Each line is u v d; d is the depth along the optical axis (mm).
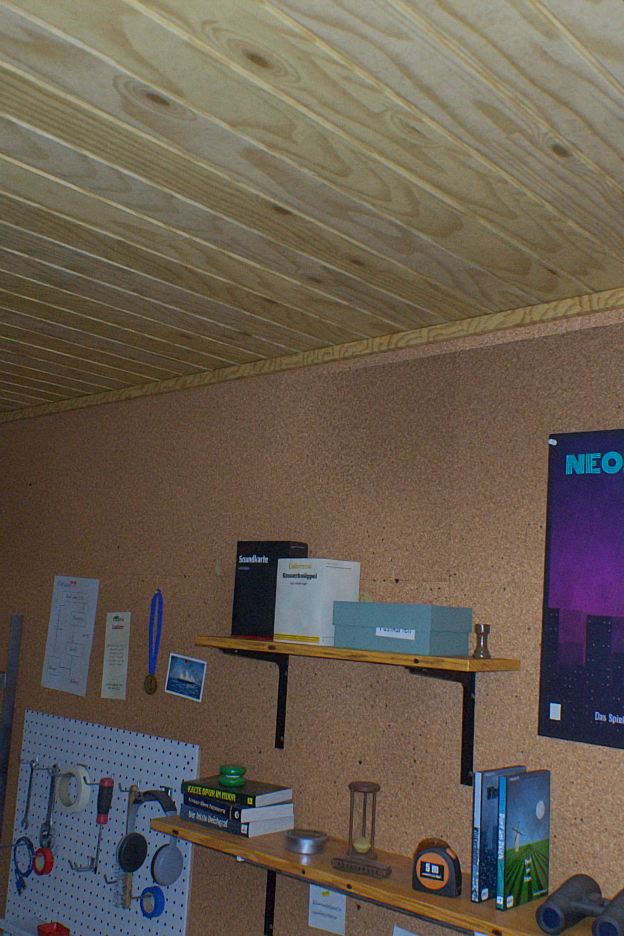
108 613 2367
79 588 2470
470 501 1683
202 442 2218
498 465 1655
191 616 2152
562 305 1583
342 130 1086
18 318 1873
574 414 1569
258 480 2068
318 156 1139
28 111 1073
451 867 1433
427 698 1683
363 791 1622
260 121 1065
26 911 2380
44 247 1486
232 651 1821
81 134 1119
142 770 2154
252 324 1827
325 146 1114
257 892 1890
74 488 2560
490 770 1465
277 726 1906
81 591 2462
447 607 1578
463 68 942
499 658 1574
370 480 1849
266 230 1371
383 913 1679
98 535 2450
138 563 2317
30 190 1280
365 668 1788
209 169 1192
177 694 2141
